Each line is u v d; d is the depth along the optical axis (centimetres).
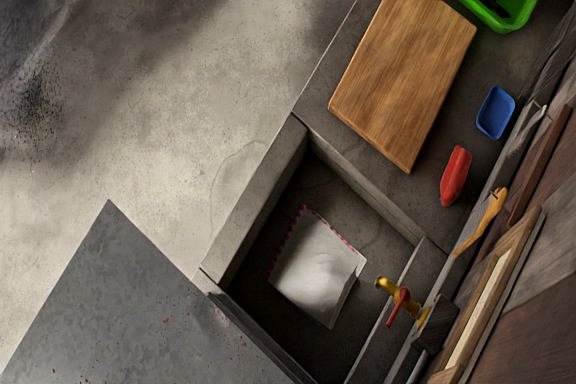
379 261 194.6
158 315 110.9
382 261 194.6
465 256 164.2
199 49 285.2
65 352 109.7
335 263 192.9
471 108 189.2
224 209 270.6
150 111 279.7
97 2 290.5
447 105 189.4
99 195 272.4
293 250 195.1
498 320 100.8
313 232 196.2
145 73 283.2
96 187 273.1
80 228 269.7
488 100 189.1
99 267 112.6
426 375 143.2
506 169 168.7
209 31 286.9
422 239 182.0
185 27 287.4
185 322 110.6
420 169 185.6
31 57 285.6
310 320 191.4
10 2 291.3
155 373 108.9
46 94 281.9
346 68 192.0
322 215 197.6
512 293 100.7
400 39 190.3
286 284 193.1
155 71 283.4
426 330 142.8
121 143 276.9
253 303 192.5
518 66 191.8
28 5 290.8
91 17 289.1
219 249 181.6
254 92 280.9
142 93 281.4
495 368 87.1
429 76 187.9
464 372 99.2
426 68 188.4
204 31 286.9
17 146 277.2
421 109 185.9
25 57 285.6
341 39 193.9
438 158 186.2
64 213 271.0
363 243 195.8
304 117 189.1
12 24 289.0
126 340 110.1
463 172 181.2
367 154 186.7
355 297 192.6
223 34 286.5
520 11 194.9
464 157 178.1
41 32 288.0
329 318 191.0
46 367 109.2
